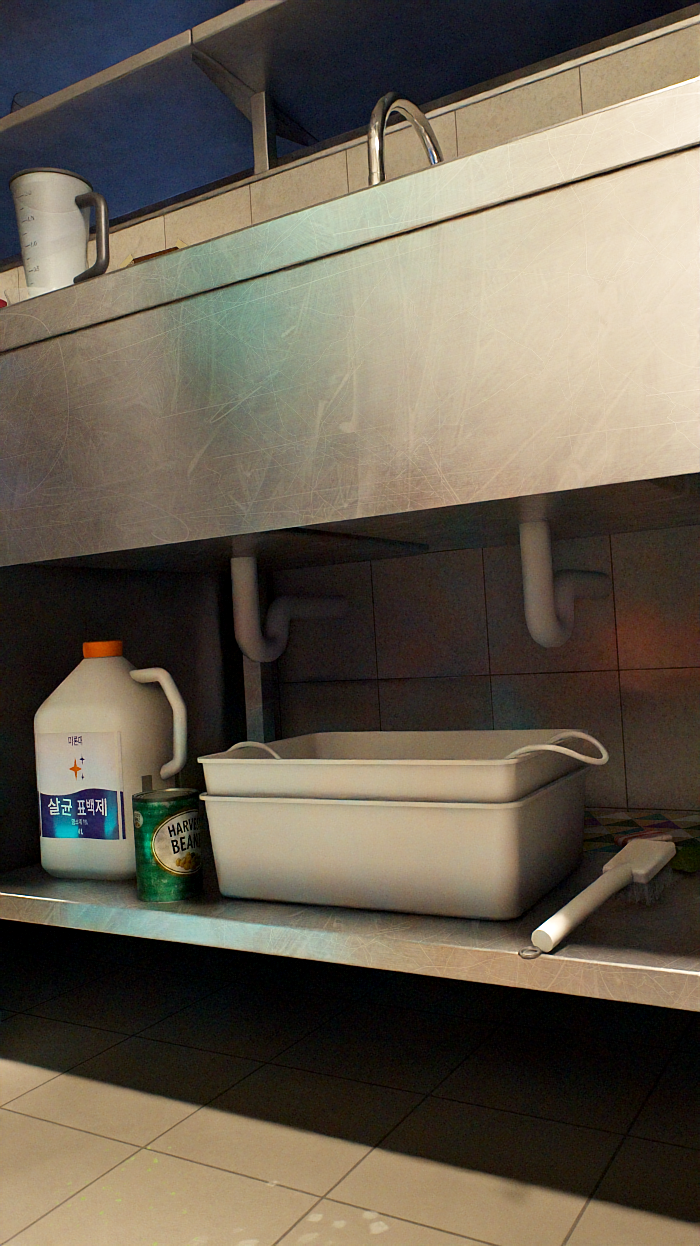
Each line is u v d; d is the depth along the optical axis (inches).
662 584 54.58
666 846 37.30
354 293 33.69
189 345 37.39
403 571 62.78
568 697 57.38
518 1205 31.10
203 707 64.12
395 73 68.75
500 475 31.06
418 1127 36.47
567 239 29.87
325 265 34.26
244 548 47.46
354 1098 39.10
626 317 29.00
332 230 33.83
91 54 83.67
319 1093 39.72
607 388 29.31
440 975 33.03
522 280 30.62
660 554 54.62
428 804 35.65
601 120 29.07
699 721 53.66
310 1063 42.63
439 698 61.60
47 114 71.29
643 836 45.33
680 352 28.23
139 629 59.38
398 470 32.90
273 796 39.20
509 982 31.78
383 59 67.01
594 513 41.69
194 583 64.12
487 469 31.28
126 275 38.65
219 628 66.08
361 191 33.24
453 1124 36.54
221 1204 32.15
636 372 28.87
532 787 36.65
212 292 36.80
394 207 32.60
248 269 35.65
